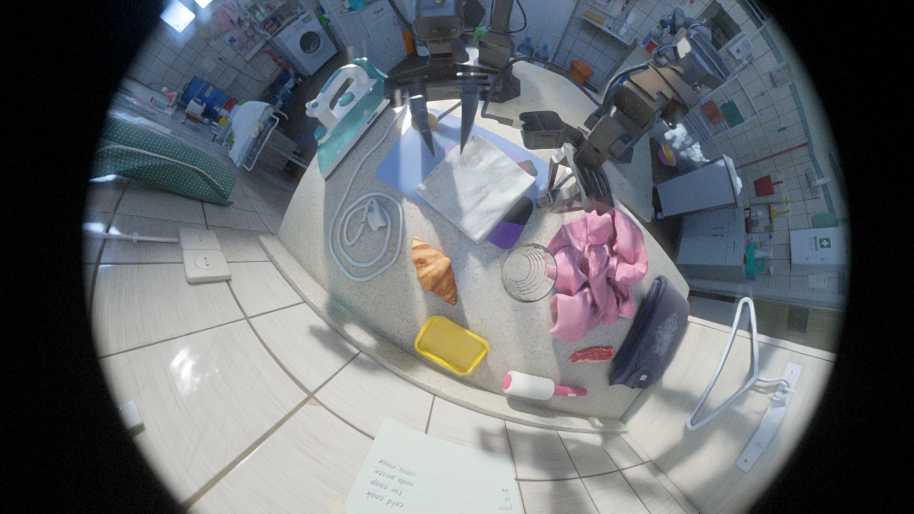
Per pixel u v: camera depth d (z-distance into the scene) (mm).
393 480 77
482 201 311
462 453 147
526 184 308
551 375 307
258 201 389
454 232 316
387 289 313
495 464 139
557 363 308
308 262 315
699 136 653
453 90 190
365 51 909
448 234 316
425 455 126
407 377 249
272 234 334
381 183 319
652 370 256
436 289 281
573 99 430
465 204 311
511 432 217
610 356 297
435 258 285
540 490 96
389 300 312
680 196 865
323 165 301
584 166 181
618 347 307
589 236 290
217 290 100
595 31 629
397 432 144
